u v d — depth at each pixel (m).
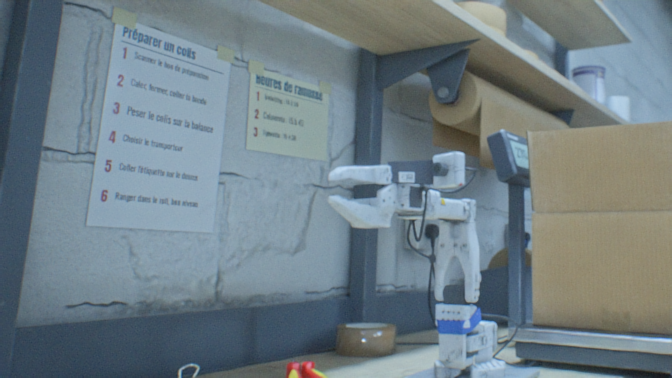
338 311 1.266
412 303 1.492
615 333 1.018
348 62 1.390
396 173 0.720
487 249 1.885
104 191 0.888
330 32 1.261
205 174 1.037
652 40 4.211
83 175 0.866
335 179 0.648
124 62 0.931
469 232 0.915
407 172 0.724
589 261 1.085
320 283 1.252
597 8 2.096
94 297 0.864
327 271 1.272
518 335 1.072
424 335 1.444
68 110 0.856
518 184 1.319
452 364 0.887
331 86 1.333
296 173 1.221
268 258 1.141
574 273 1.094
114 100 0.912
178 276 0.979
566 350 1.037
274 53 1.198
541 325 1.105
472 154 1.575
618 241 1.068
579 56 2.817
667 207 1.040
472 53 1.384
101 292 0.873
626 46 3.580
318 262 1.252
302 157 1.236
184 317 0.963
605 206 1.088
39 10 0.787
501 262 1.723
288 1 1.105
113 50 0.917
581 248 1.096
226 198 1.071
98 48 0.900
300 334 1.170
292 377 0.870
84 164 0.868
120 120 0.917
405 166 0.725
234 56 1.113
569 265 1.101
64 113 0.851
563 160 1.132
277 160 1.181
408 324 1.471
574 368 1.059
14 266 0.738
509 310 1.285
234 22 1.120
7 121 0.752
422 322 1.522
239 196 1.096
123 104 0.923
